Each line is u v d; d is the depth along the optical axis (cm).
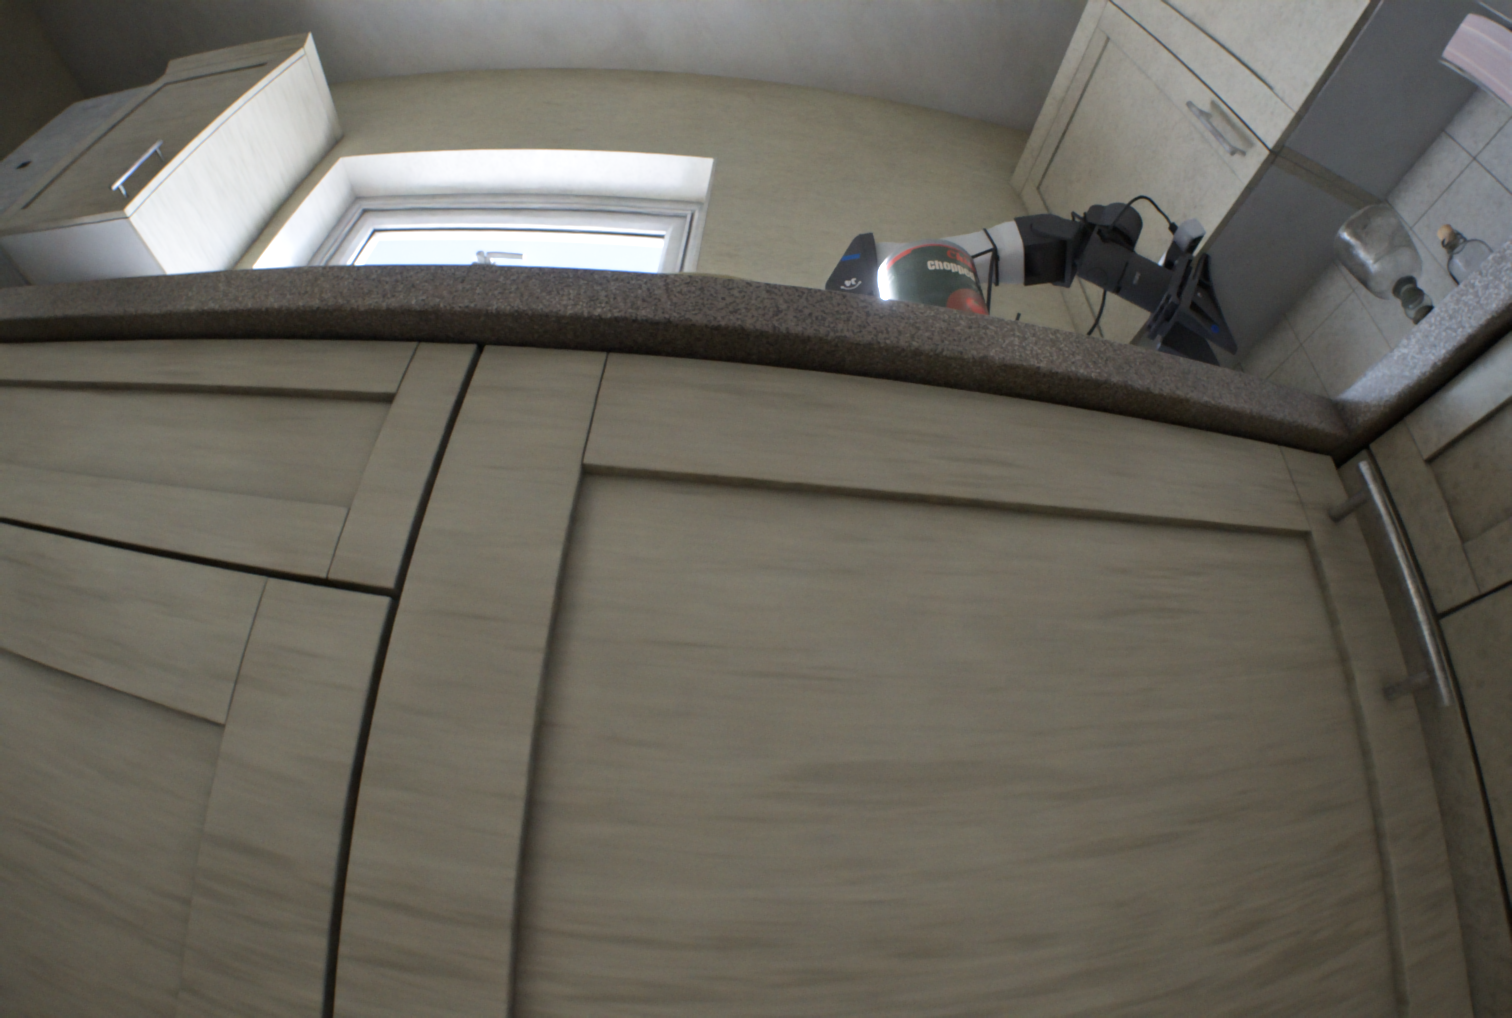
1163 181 93.5
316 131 122.8
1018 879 21.2
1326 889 21.1
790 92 167.2
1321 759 24.9
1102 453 32.0
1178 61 83.5
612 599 25.1
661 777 21.9
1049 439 31.9
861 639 25.7
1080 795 23.2
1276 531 31.9
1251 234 79.7
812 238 128.5
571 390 29.2
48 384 24.9
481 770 20.2
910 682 25.0
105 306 25.6
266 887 16.0
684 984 18.0
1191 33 78.6
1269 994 18.5
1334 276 80.2
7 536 19.5
